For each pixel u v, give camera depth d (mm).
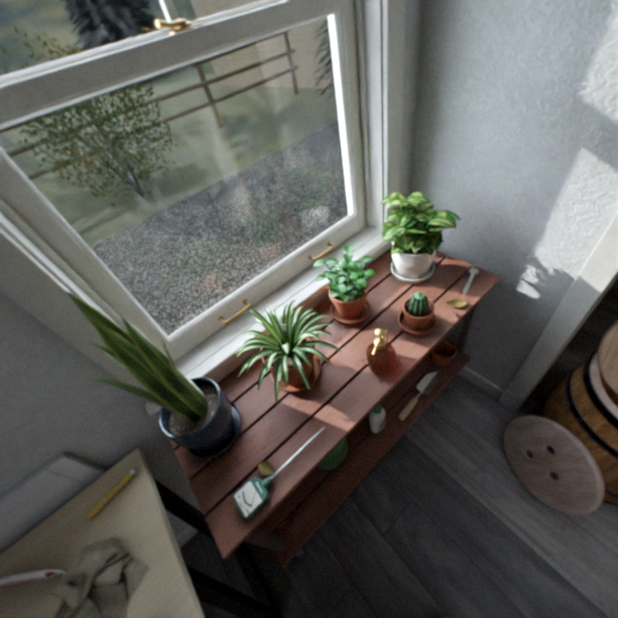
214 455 704
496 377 1318
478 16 671
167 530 649
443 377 1228
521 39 639
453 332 1364
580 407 954
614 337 881
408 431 1375
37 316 520
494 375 1321
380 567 1081
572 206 742
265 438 731
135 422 790
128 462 769
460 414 1380
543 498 1081
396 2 670
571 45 590
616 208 680
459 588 1007
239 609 858
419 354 802
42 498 700
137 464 761
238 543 600
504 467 1210
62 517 709
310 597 1065
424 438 1342
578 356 1452
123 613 565
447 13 710
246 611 881
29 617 592
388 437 1114
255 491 632
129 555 629
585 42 574
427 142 934
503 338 1158
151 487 716
